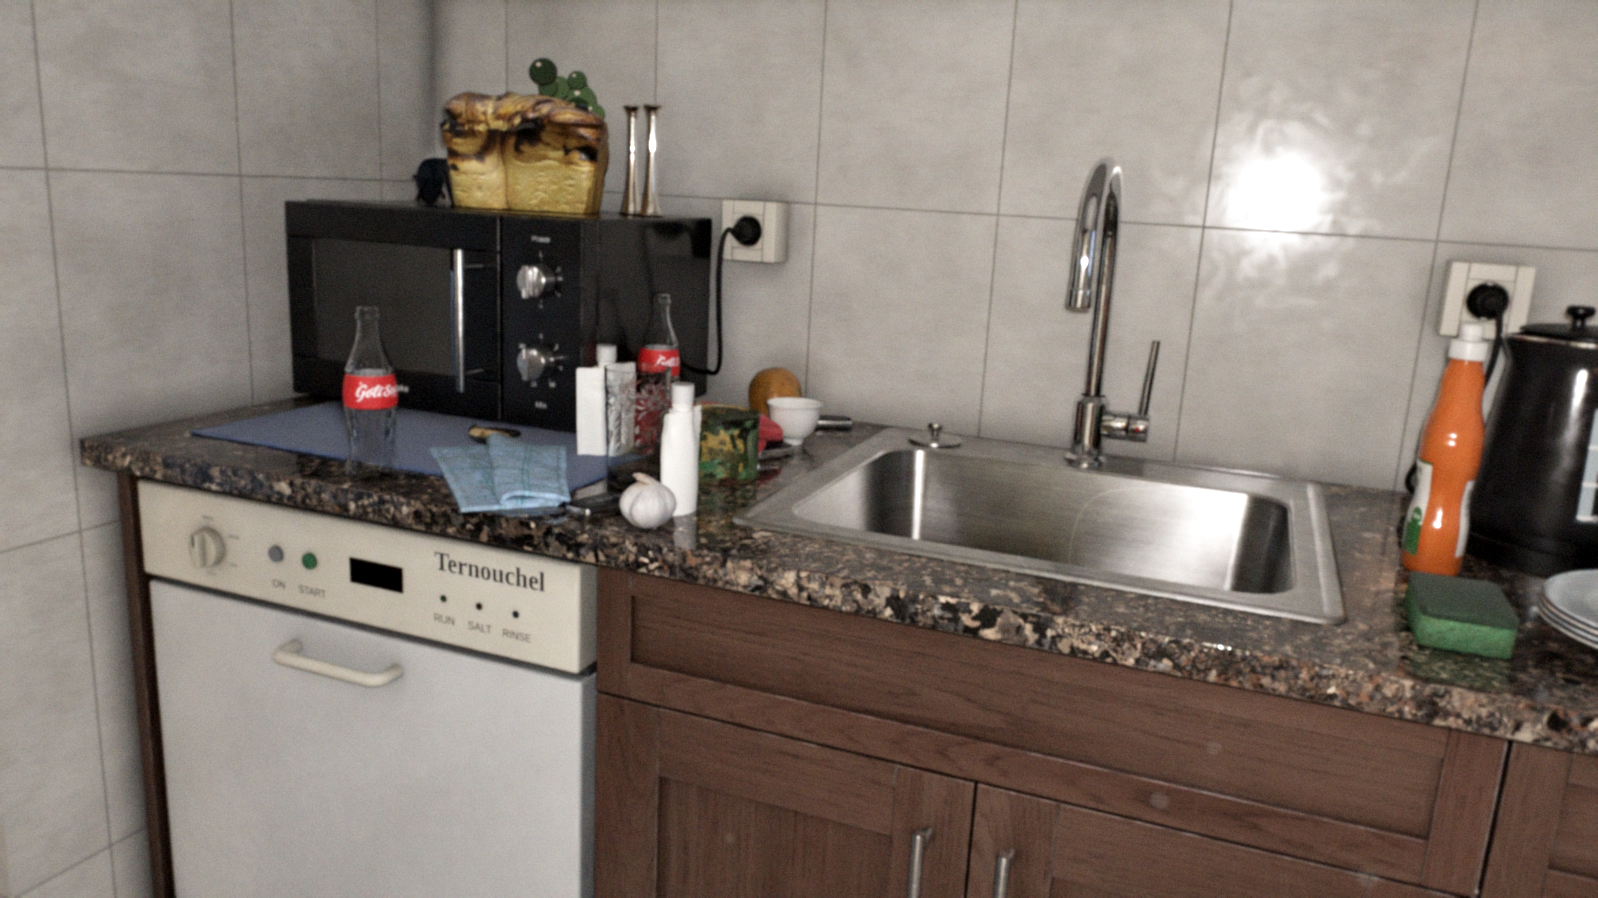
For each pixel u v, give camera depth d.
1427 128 1.258
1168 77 1.346
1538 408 1.045
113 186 1.271
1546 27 1.200
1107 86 1.374
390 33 1.633
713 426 1.190
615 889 1.143
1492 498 1.079
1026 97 1.411
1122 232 1.399
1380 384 1.324
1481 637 0.836
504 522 1.058
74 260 1.241
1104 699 0.925
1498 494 1.074
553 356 1.317
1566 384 1.027
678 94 1.584
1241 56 1.313
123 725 1.373
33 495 1.232
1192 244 1.371
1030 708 0.950
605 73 1.620
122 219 1.287
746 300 1.605
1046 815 0.954
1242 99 1.321
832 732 1.016
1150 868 0.929
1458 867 0.839
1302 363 1.351
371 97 1.615
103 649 1.335
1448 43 1.235
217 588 1.281
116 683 1.356
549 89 1.658
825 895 1.061
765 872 1.081
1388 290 1.302
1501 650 0.833
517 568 1.116
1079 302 1.166
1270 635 0.859
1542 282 1.244
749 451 1.213
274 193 1.479
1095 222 1.156
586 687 1.131
